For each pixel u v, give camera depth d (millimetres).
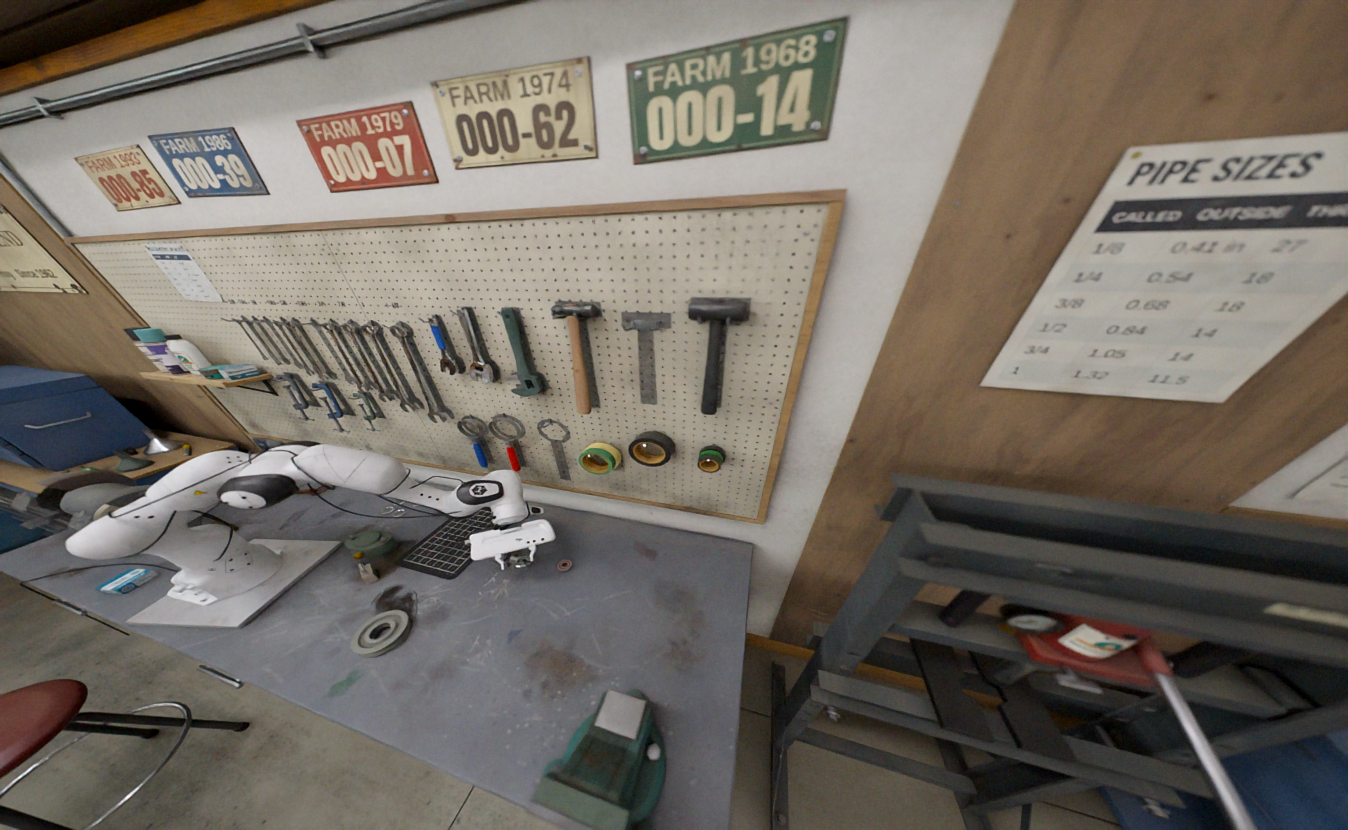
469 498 856
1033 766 867
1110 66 394
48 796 1072
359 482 756
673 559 1000
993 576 455
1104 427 611
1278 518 621
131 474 1360
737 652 758
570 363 827
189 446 1556
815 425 773
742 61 473
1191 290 479
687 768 584
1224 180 416
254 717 1255
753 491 909
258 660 754
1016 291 534
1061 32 390
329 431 1325
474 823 1009
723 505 972
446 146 642
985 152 458
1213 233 443
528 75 545
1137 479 647
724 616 836
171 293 1088
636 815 523
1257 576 365
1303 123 382
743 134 517
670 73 500
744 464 864
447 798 1057
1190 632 390
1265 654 510
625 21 484
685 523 1103
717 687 696
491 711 663
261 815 1029
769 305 629
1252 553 435
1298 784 641
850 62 450
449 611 857
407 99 614
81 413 1414
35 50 779
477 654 761
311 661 751
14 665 1431
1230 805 395
